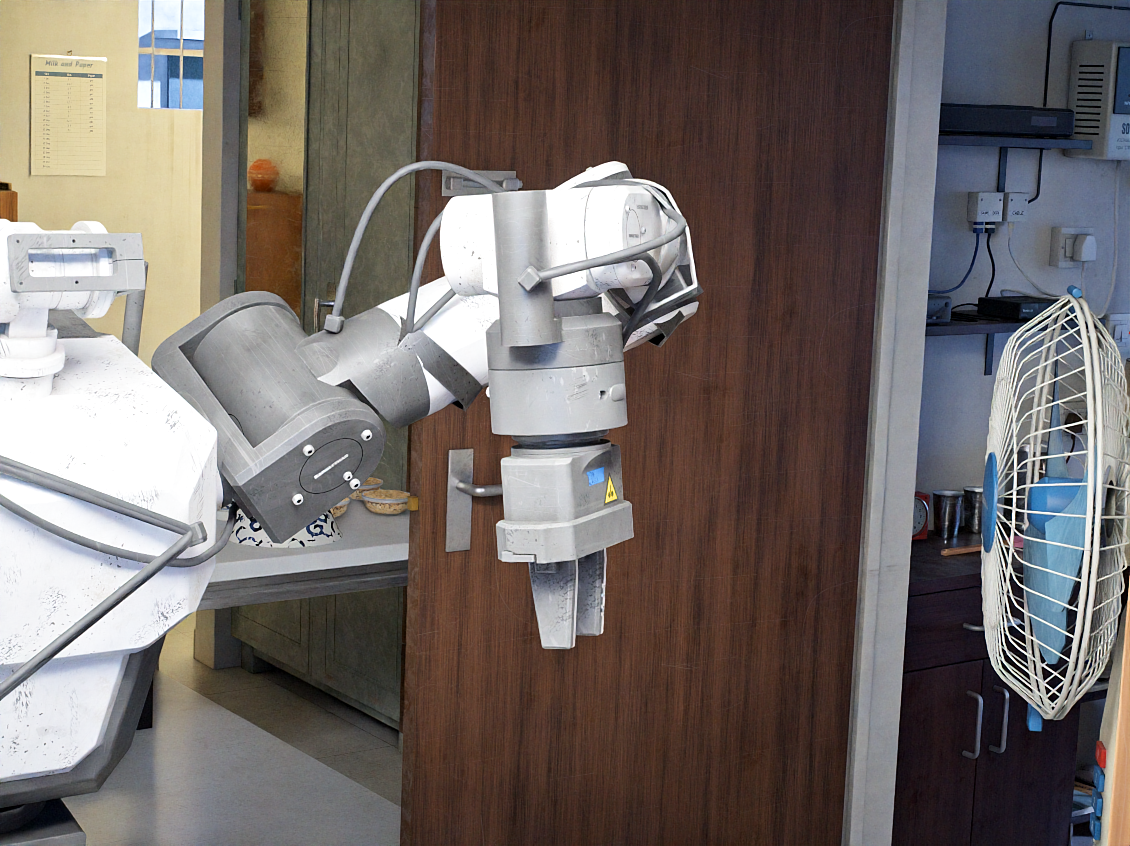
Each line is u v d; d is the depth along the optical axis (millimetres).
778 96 3319
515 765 3224
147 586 1358
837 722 3593
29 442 1300
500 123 3039
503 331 1272
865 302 3486
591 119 3126
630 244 1301
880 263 3546
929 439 4281
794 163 3357
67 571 1320
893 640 3700
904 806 3901
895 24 3486
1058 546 2046
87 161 6390
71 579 1324
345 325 1506
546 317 1268
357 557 3498
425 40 2980
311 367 1476
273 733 5108
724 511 3383
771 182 3337
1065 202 4418
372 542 3547
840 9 3363
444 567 3098
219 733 4328
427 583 3086
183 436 1359
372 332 1496
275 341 1490
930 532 4291
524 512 1305
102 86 6383
